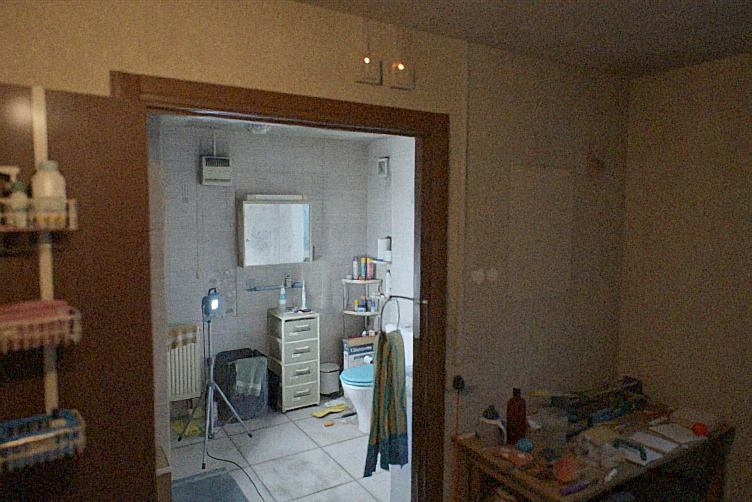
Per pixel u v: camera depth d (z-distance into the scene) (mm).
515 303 2236
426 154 1955
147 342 1379
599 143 2463
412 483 2112
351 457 3538
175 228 4098
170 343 4069
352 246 4965
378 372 2119
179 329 4086
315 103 1659
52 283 1230
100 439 1320
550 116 2273
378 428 2172
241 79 1545
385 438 2095
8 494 1200
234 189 4326
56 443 1157
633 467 1839
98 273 1293
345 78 1728
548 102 2260
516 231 2209
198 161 4157
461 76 1981
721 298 2241
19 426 1187
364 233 5027
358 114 1745
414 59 1871
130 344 1352
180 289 4150
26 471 1220
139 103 1330
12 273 1179
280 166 4526
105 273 1303
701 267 2307
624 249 2620
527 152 2212
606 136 2492
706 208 2281
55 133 1215
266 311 4548
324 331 4868
